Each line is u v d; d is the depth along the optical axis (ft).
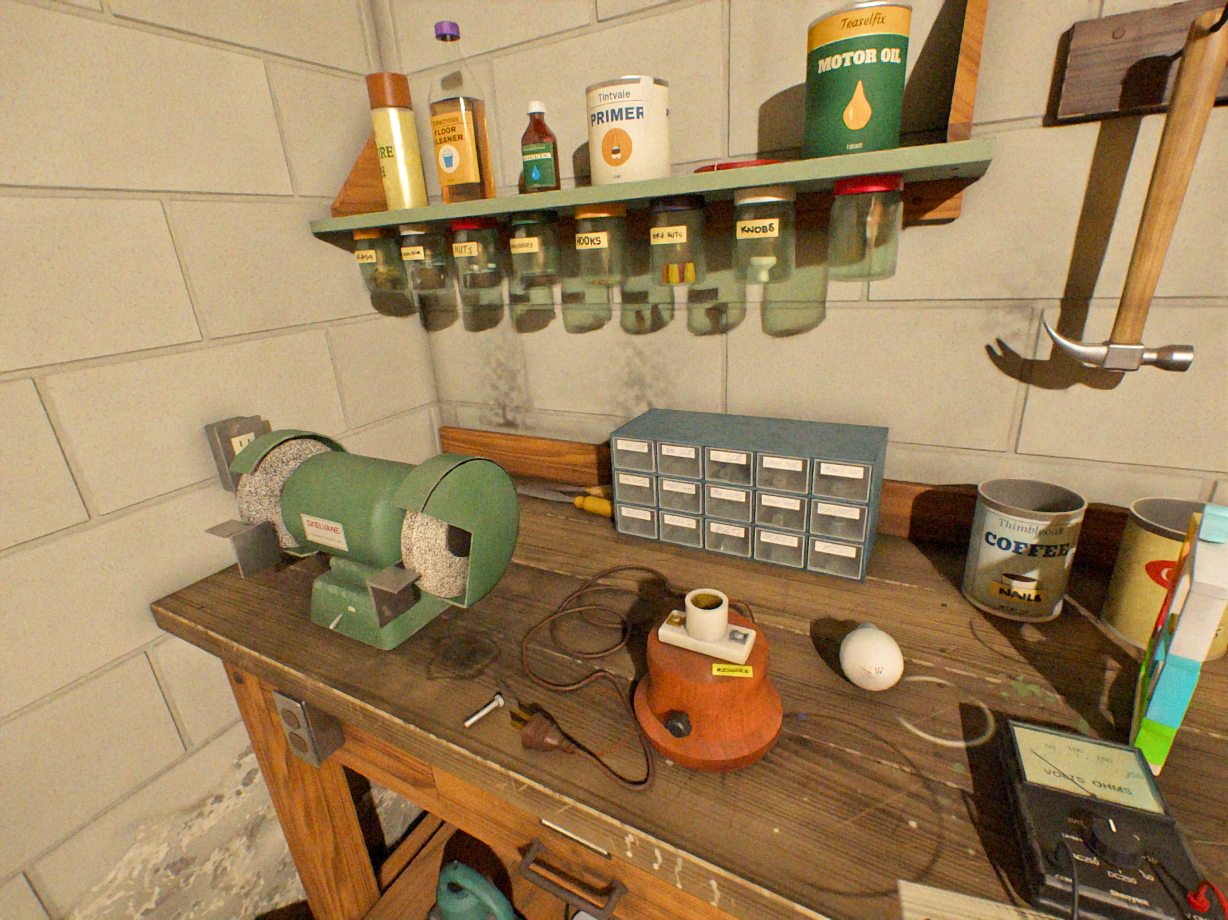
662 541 3.000
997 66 2.212
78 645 2.575
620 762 1.750
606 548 2.986
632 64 2.844
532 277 2.751
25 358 2.316
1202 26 1.741
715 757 1.678
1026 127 2.235
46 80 2.271
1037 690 1.910
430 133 3.538
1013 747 1.575
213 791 3.172
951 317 2.554
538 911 3.575
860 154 1.870
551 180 2.856
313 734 2.428
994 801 1.567
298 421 3.344
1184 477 2.355
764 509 2.793
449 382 4.159
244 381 3.058
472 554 2.191
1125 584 2.085
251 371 3.083
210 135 2.782
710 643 1.738
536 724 1.799
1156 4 1.970
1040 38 2.130
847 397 2.878
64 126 2.332
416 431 4.115
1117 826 1.321
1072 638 2.136
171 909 3.054
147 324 2.655
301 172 3.187
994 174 2.321
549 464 3.856
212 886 3.226
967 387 2.614
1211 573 1.425
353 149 3.439
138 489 2.703
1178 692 1.507
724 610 1.722
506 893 3.687
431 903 3.658
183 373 2.807
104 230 2.482
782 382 3.008
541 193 2.461
